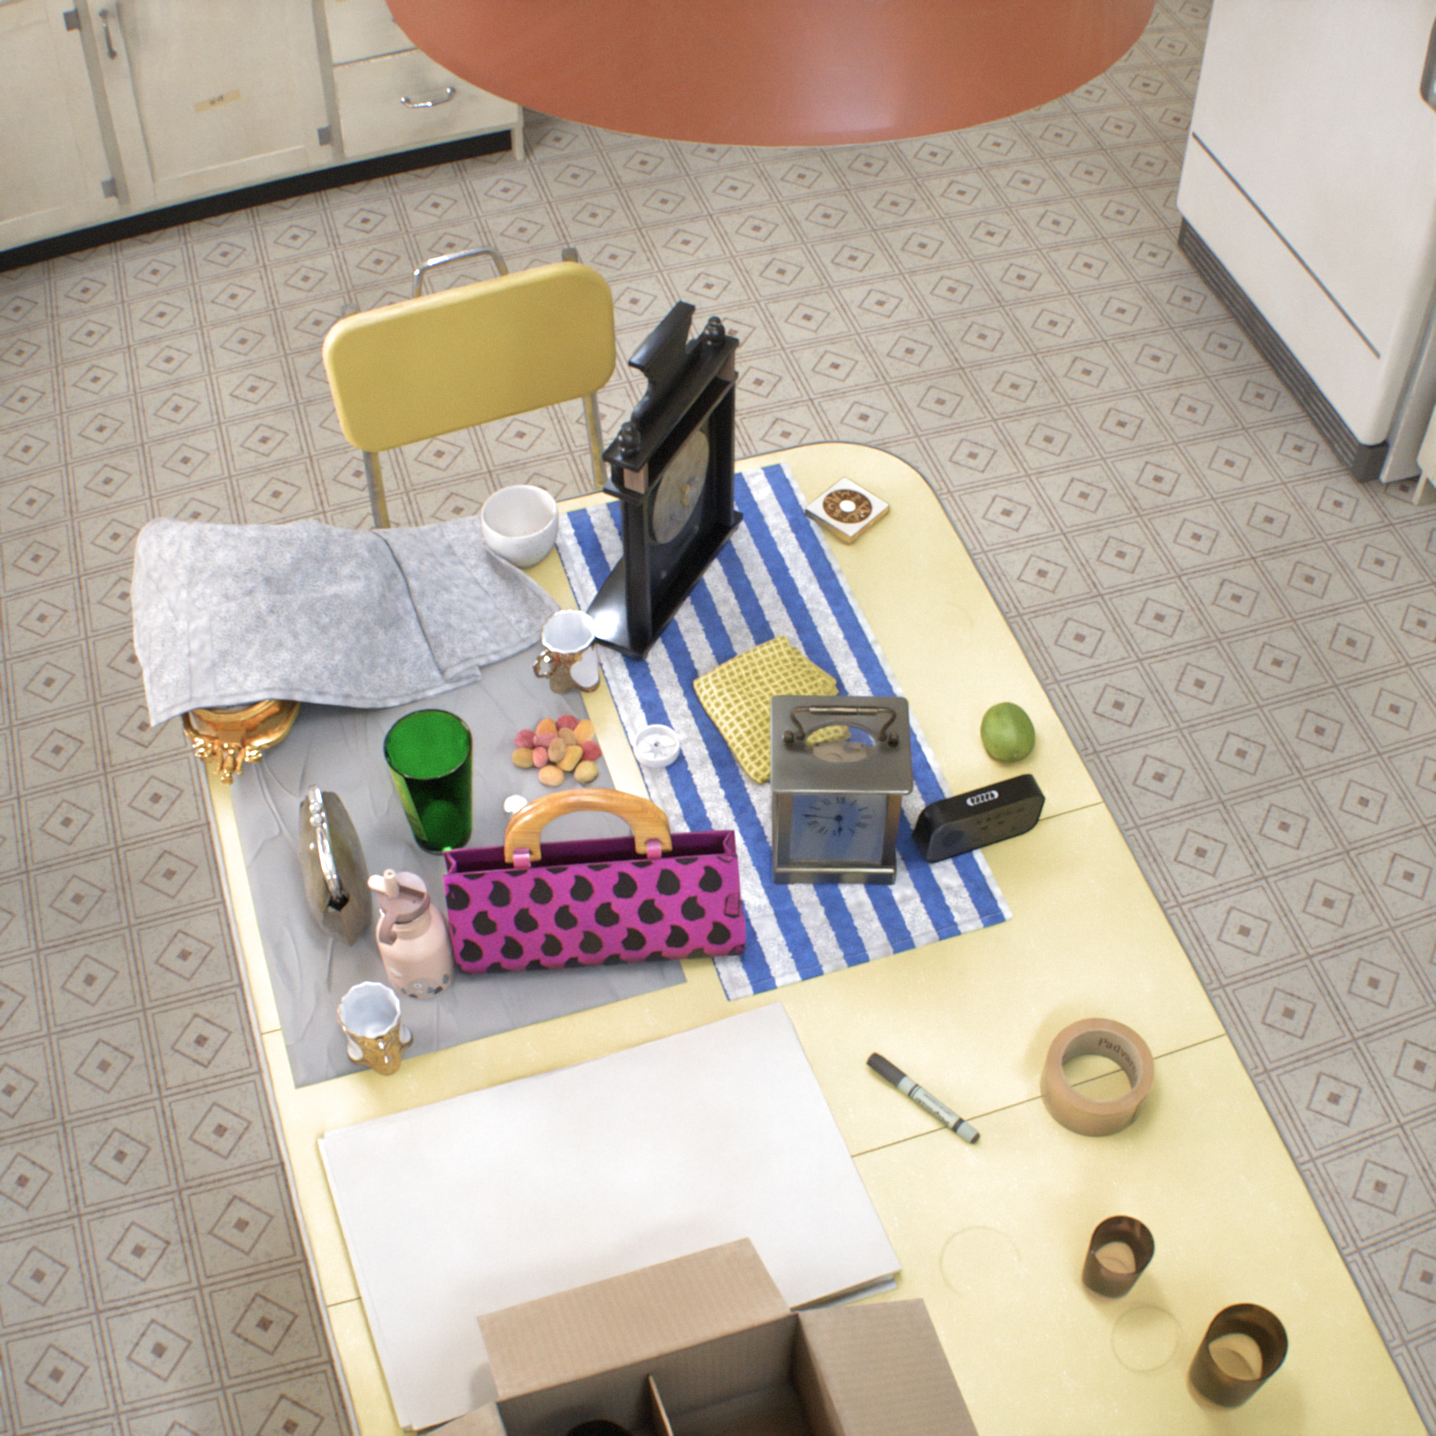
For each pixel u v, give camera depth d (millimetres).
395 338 2400
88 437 3445
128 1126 2598
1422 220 2908
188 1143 2587
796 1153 1760
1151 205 3939
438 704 2095
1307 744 3062
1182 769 3025
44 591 3207
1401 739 3073
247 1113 2620
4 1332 2396
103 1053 2667
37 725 3027
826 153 4013
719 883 1810
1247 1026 2743
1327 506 3397
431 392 2476
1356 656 3180
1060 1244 1729
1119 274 3785
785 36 798
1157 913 1952
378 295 3695
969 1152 1786
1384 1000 2771
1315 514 3383
